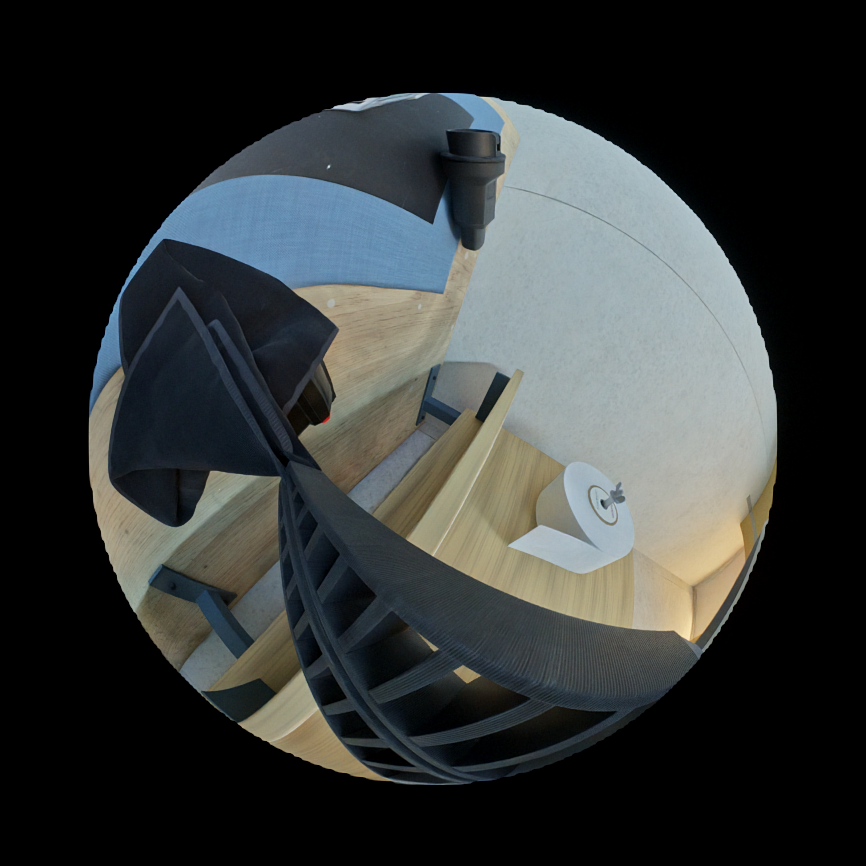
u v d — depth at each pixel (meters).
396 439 0.477
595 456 0.414
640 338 0.242
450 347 0.468
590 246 0.202
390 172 0.080
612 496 0.226
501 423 0.211
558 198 0.167
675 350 0.200
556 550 0.219
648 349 0.241
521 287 0.319
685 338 0.172
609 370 0.311
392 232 0.140
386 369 0.290
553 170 0.120
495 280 0.335
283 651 0.099
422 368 0.395
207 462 0.059
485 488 0.323
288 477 0.057
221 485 0.124
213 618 0.087
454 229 0.201
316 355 0.119
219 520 0.129
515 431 0.500
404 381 0.360
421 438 0.572
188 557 0.089
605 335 0.283
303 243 0.087
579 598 0.206
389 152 0.058
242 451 0.061
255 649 0.085
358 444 0.332
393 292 0.205
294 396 0.108
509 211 0.231
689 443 0.245
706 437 0.205
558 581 0.226
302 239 0.084
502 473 0.357
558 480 0.281
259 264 0.073
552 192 0.163
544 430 0.457
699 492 0.248
